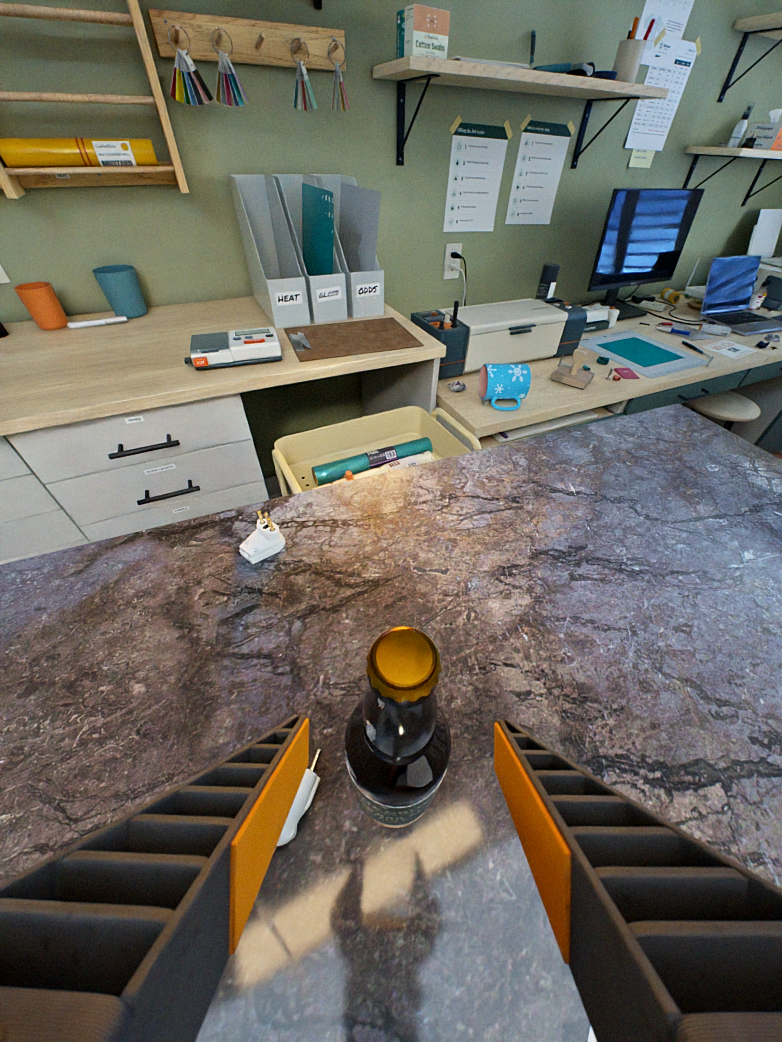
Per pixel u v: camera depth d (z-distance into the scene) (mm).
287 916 259
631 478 613
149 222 1030
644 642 410
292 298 1005
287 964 243
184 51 825
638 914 62
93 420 764
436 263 1428
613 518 546
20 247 957
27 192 903
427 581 461
